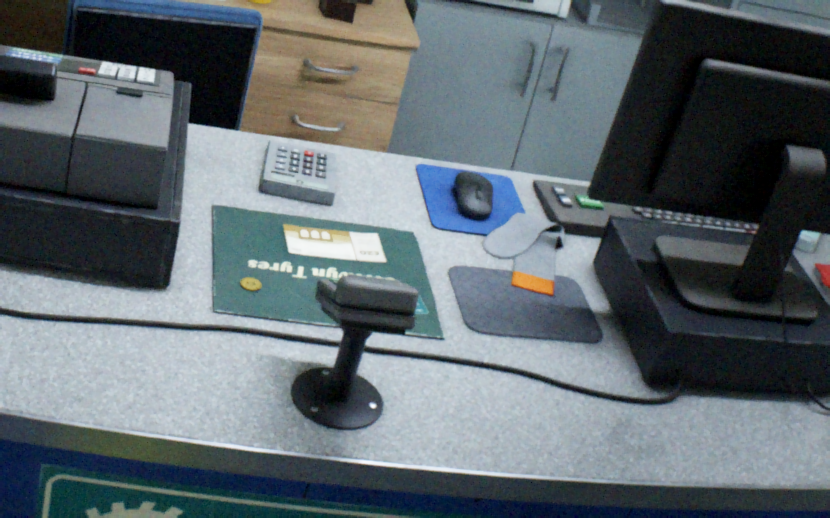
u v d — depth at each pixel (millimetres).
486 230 1718
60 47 3604
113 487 1401
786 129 1380
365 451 1237
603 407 1355
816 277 1713
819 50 1350
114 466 1388
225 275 1513
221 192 1719
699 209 1470
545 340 1477
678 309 1417
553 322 1513
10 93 1482
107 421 1226
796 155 1359
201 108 2637
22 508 1425
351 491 1391
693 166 1416
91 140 1412
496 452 1258
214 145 1852
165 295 1459
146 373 1311
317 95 3114
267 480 1388
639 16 3411
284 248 1595
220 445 1219
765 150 1396
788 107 1366
